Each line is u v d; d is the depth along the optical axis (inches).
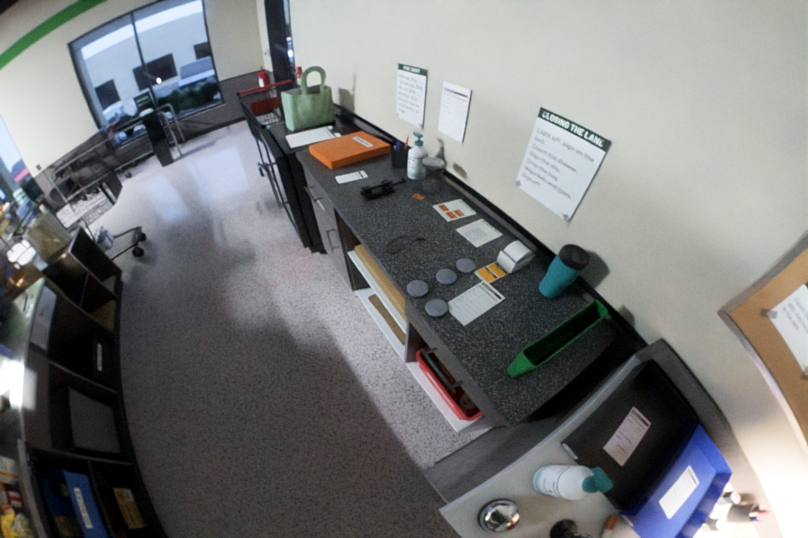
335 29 45.45
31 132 49.32
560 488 13.57
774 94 5.16
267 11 83.18
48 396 20.17
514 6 17.15
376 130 54.71
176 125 128.28
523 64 21.58
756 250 11.60
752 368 13.21
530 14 16.73
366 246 34.11
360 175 43.57
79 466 19.62
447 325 27.54
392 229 35.74
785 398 8.88
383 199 39.72
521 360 21.05
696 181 14.40
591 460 18.11
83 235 48.23
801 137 4.91
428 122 39.76
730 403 15.47
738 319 13.51
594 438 19.41
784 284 9.20
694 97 10.90
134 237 72.82
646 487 14.55
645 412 20.51
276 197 58.52
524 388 23.60
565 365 25.05
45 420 16.55
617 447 18.59
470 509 16.16
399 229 35.80
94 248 53.42
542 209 30.60
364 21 36.35
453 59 28.22
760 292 11.29
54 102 51.62
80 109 70.57
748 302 12.44
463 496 17.58
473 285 30.77
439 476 30.87
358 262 52.75
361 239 34.65
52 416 22.91
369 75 45.68
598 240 25.82
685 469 15.73
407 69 35.85
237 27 99.24
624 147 18.59
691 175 14.56
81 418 27.18
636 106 15.48
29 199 71.00
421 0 24.57
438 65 30.85
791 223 8.16
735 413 14.81
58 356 38.12
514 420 21.70
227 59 114.25
